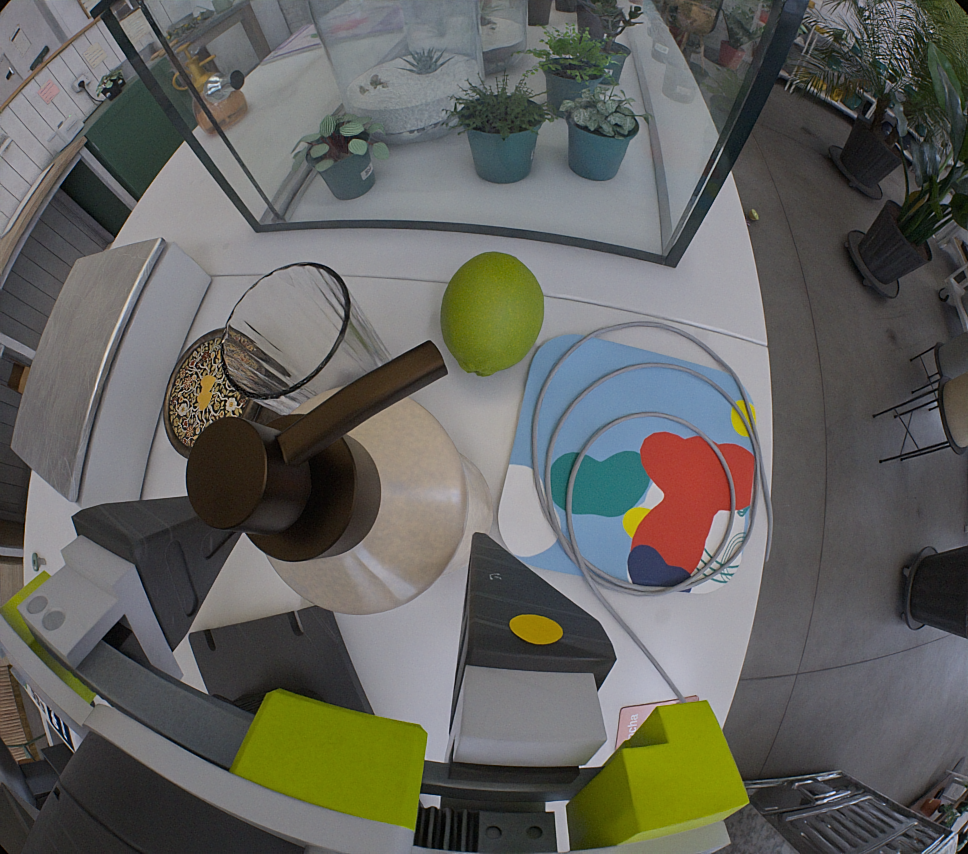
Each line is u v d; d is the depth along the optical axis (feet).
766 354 0.763
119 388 0.661
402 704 0.636
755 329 0.779
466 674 0.181
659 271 0.828
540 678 0.184
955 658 2.194
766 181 4.548
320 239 0.914
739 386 0.728
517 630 0.204
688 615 0.645
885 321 3.830
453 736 0.182
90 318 0.645
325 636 0.649
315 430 0.189
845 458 3.433
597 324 0.801
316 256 0.899
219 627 0.657
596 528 0.689
